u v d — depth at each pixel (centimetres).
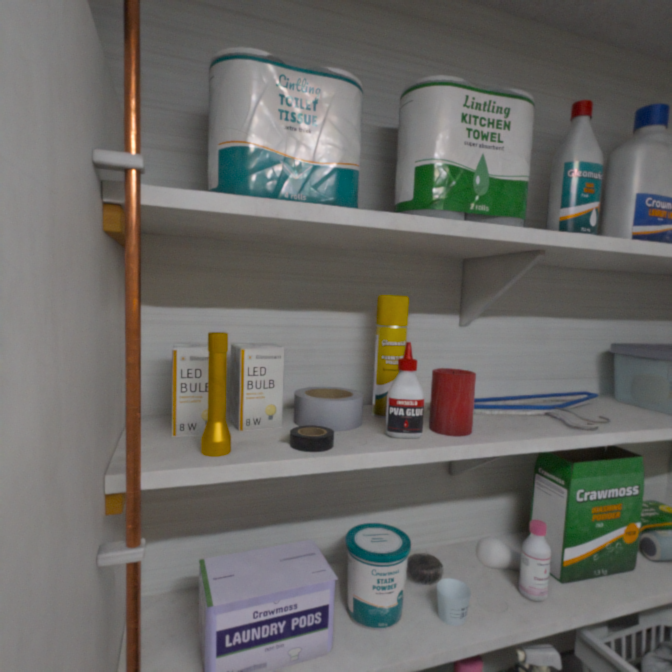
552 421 81.3
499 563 87.6
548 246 68.4
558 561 86.4
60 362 31.3
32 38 25.0
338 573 86.3
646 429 78.4
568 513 84.3
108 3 67.5
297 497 85.6
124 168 43.5
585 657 95.7
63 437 32.3
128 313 44.7
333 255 83.1
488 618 75.6
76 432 36.4
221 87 57.9
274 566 68.0
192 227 63.5
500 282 81.5
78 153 36.5
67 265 33.1
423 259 89.4
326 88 60.7
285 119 59.4
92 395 43.1
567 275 102.1
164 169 72.2
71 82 34.0
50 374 28.9
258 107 57.8
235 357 69.5
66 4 32.4
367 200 84.3
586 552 86.6
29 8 24.5
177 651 66.1
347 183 63.4
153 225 63.1
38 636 26.9
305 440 59.8
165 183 72.5
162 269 73.6
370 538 75.3
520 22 91.3
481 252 79.7
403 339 77.9
